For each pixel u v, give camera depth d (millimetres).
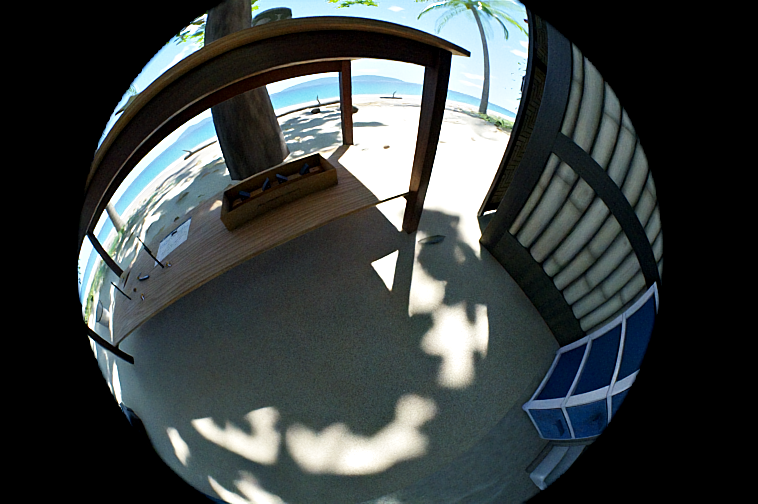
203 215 657
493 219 706
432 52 253
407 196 731
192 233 585
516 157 641
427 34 176
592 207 260
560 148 288
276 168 720
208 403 349
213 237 565
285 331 586
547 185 416
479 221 934
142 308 329
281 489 170
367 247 813
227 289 670
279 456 288
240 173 1220
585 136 169
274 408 411
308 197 680
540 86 285
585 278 342
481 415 384
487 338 561
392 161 1319
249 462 229
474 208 1002
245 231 578
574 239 366
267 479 192
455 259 777
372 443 361
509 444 261
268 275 722
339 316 630
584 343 293
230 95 446
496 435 311
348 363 532
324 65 566
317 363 527
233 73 141
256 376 473
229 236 565
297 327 599
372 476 270
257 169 1265
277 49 147
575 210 328
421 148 531
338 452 334
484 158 1552
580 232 334
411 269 748
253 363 500
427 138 486
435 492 186
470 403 422
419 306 653
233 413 359
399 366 526
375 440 369
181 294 413
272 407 412
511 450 235
